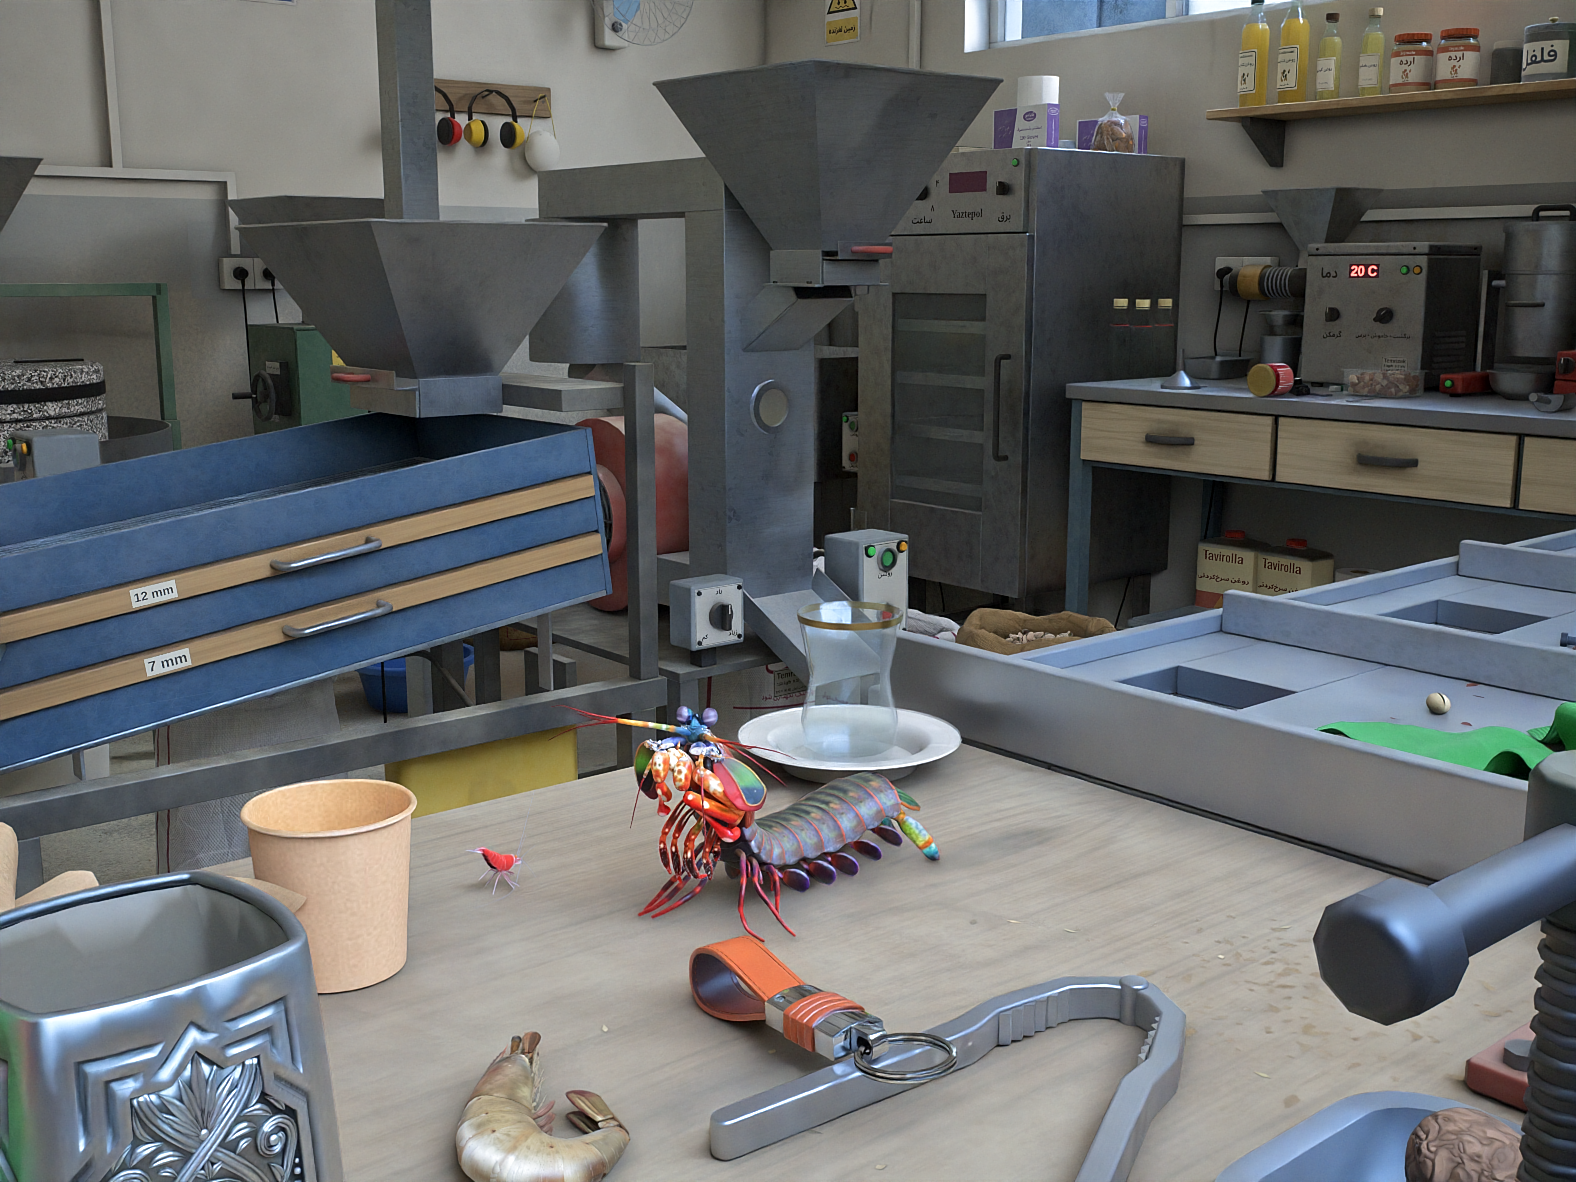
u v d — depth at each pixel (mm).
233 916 386
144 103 4269
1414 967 187
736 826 634
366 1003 569
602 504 2763
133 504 2253
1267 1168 424
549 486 2098
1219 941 621
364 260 2024
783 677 2571
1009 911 650
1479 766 819
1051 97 4428
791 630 2530
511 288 2130
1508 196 3654
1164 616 3994
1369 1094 462
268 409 4132
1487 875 207
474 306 2113
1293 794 728
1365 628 1060
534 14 4965
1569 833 222
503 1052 516
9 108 4063
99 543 1755
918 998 573
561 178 2754
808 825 663
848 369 4734
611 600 2830
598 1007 566
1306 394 3532
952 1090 509
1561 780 228
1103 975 591
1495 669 995
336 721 2674
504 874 673
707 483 2541
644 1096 505
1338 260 3692
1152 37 4333
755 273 2482
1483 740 848
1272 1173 423
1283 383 3491
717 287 2461
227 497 2337
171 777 1803
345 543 1927
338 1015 560
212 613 1847
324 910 567
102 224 4244
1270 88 4081
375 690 4112
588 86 5123
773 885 678
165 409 3935
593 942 620
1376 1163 451
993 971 595
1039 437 4025
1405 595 1278
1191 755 769
